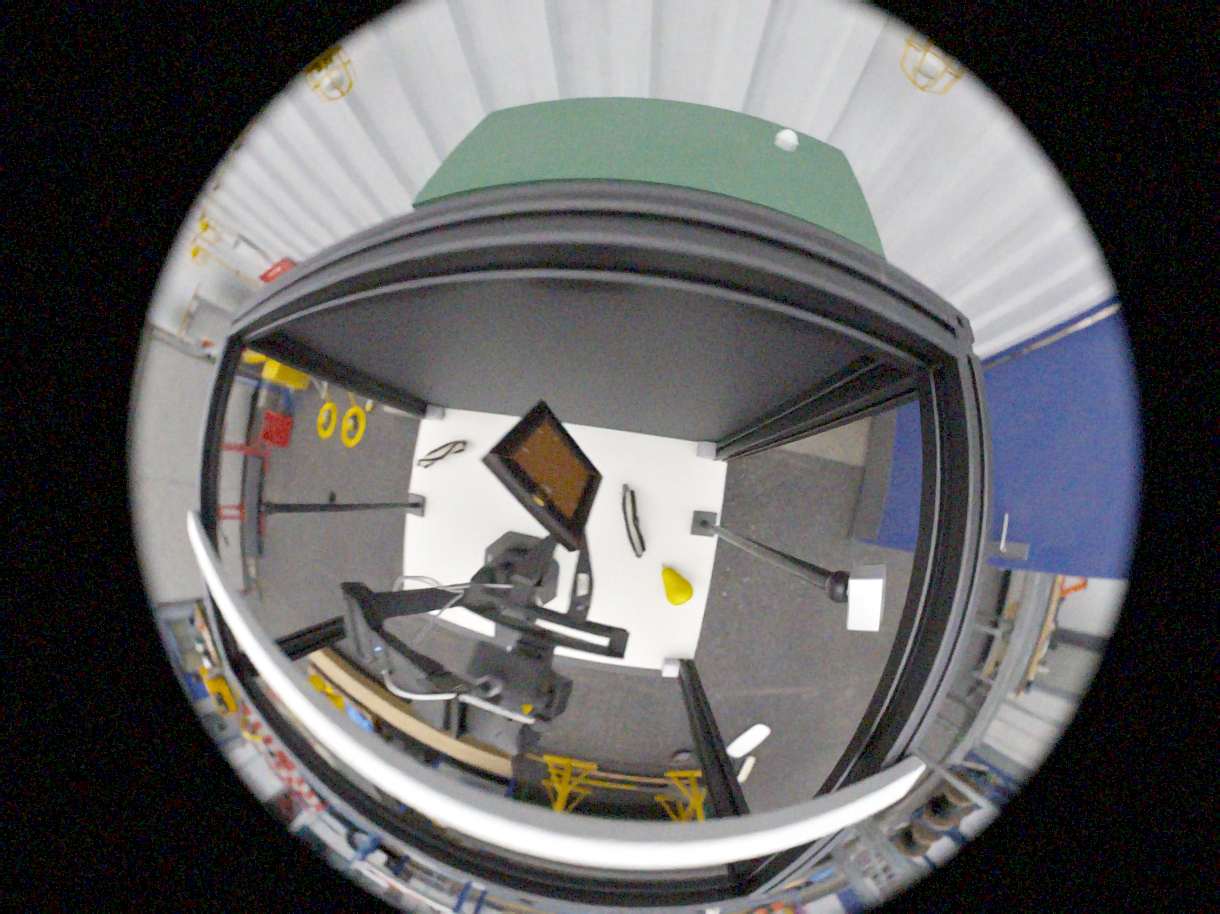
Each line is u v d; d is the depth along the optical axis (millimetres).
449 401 615
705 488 687
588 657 634
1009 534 455
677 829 62
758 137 288
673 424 562
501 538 659
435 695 158
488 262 122
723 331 218
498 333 267
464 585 424
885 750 73
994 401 621
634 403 462
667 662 613
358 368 392
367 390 448
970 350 97
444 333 267
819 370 241
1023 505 415
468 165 287
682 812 1068
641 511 680
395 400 544
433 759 1130
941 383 117
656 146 284
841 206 280
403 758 64
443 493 679
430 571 653
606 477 689
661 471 691
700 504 683
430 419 694
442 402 634
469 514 674
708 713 416
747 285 122
